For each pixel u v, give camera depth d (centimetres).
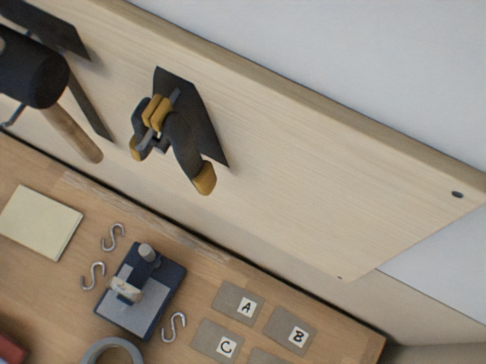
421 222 44.8
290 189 53.9
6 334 103.5
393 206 44.7
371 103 35.3
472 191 35.8
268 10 31.9
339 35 30.6
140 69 45.6
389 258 57.9
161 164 70.9
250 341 105.4
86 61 50.4
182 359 104.2
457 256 51.8
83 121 71.2
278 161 48.7
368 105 35.7
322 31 31.1
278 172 51.2
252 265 115.4
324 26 30.6
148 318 103.5
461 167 35.9
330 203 51.7
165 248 110.6
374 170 40.4
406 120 35.0
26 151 116.4
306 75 36.2
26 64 43.5
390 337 109.7
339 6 28.4
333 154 41.5
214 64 38.0
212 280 108.8
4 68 43.7
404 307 80.6
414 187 39.6
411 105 33.2
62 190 113.9
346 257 66.3
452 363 82.4
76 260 109.6
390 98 33.7
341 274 75.6
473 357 76.4
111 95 55.7
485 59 26.6
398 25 27.5
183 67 41.0
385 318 95.0
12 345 100.8
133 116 44.0
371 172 41.0
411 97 32.5
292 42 33.6
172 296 106.8
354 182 44.3
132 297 91.5
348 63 32.6
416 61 29.3
